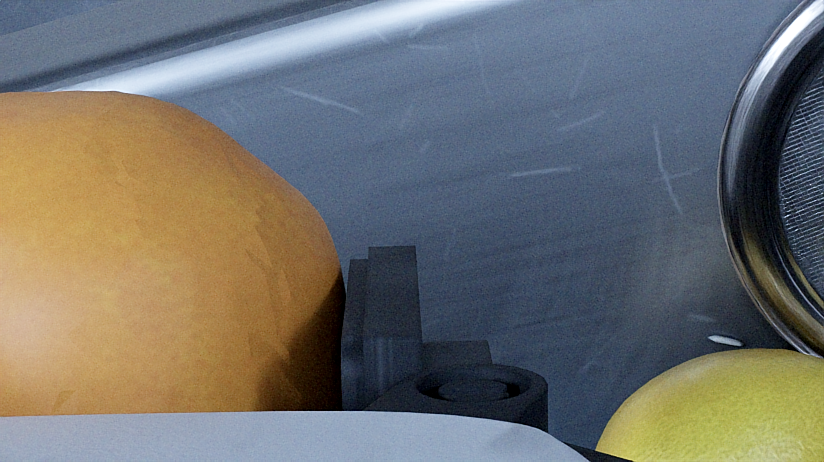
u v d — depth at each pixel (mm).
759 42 391
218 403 149
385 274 157
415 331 136
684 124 405
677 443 379
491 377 134
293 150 434
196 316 147
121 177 152
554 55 405
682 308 428
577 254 428
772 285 406
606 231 423
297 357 157
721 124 403
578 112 410
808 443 378
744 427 377
